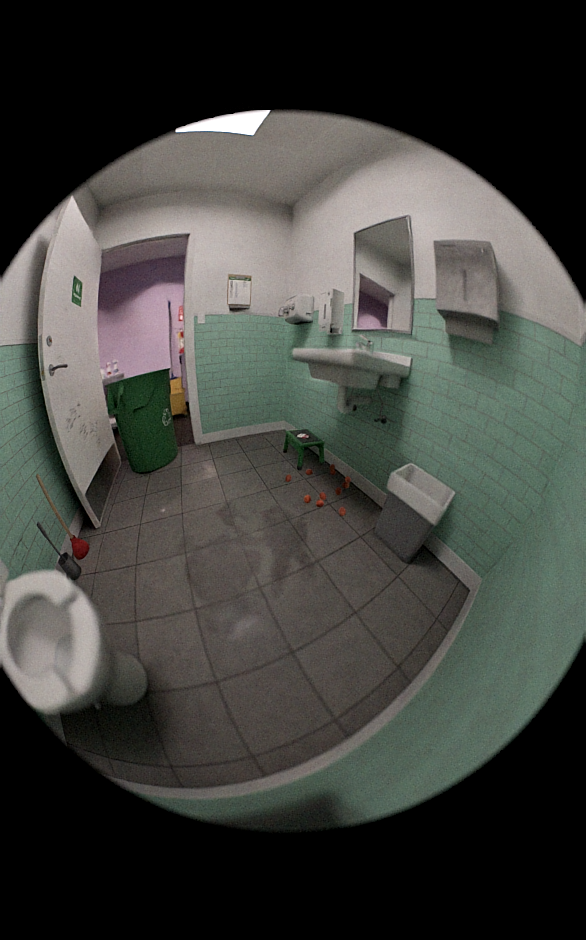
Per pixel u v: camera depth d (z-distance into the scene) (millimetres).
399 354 810
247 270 1209
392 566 807
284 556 877
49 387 384
